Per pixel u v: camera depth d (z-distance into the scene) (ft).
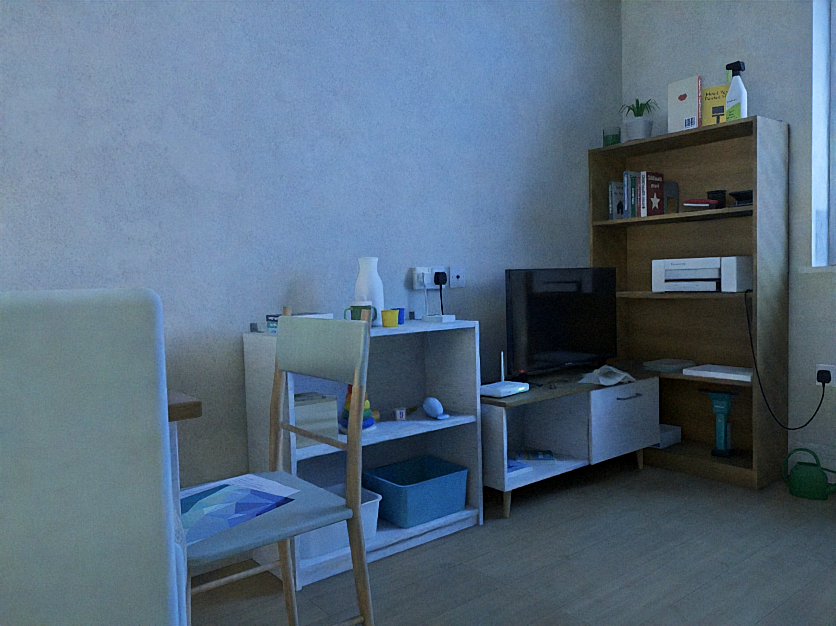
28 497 1.095
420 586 6.259
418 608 5.844
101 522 1.167
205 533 3.856
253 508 4.255
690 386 10.332
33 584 1.102
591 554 6.859
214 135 6.698
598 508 8.191
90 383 1.150
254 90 6.957
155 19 6.305
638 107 10.067
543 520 7.846
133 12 6.179
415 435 8.324
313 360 4.679
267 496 4.482
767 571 6.359
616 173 10.840
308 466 7.364
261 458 6.673
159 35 6.332
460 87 8.791
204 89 6.621
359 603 4.289
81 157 5.933
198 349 6.651
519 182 9.562
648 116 10.742
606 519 7.819
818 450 8.978
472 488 7.815
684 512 7.971
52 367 1.112
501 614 5.699
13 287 5.628
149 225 6.320
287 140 7.213
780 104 9.155
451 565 6.695
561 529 7.553
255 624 5.652
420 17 8.334
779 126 8.814
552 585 6.202
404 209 8.253
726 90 9.291
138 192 6.249
